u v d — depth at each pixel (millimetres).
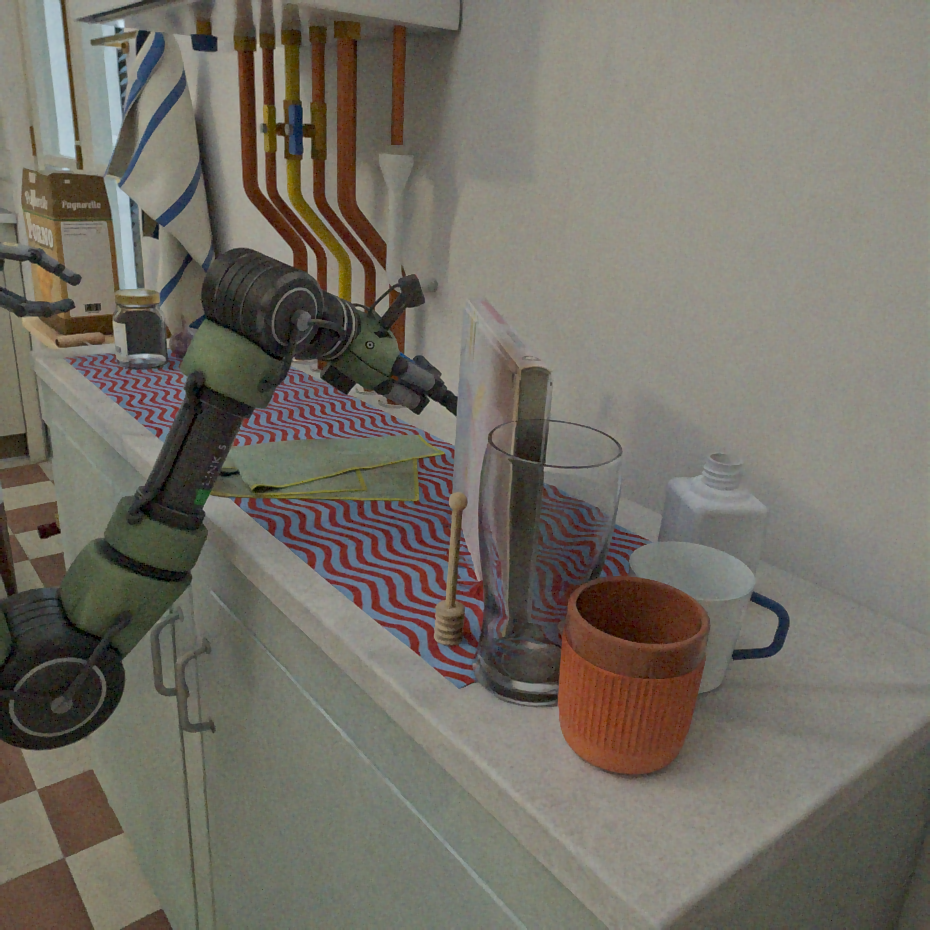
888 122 581
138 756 1186
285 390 1126
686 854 412
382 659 554
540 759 471
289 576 652
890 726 516
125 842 1497
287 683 687
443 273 1013
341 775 634
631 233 776
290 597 634
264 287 633
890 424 618
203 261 1465
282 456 871
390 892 603
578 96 796
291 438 947
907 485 616
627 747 445
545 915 459
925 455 602
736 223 688
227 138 1421
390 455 907
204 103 1469
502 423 561
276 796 758
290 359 660
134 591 651
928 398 593
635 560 558
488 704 515
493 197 917
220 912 1002
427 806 543
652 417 796
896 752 507
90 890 1399
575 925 439
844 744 498
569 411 884
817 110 618
